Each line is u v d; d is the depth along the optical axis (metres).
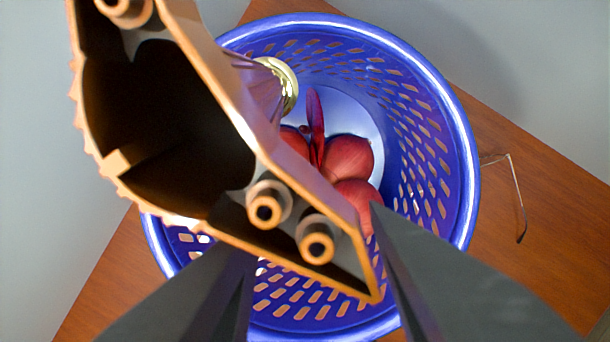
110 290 0.605
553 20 0.279
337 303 0.378
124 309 0.607
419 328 0.101
